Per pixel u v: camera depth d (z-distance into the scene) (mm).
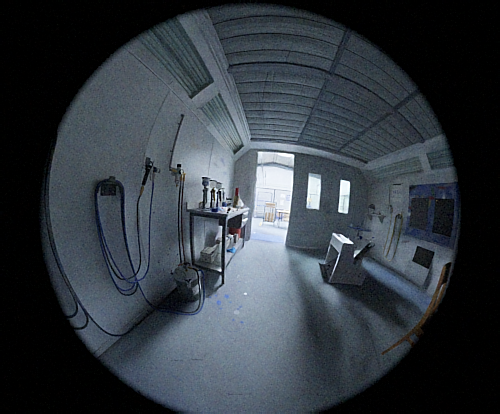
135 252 531
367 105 474
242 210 1680
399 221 1020
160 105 458
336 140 1497
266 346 463
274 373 234
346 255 1080
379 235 1584
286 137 1904
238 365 300
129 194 475
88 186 179
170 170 783
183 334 452
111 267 293
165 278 817
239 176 2686
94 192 220
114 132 238
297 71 476
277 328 632
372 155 1341
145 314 459
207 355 339
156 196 725
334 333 449
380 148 1016
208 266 1231
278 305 911
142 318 409
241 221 1885
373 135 858
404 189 871
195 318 642
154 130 524
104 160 243
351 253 1047
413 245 584
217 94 800
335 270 1144
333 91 568
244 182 2683
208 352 365
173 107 586
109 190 321
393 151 829
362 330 337
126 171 417
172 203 928
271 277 1420
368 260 1616
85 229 173
